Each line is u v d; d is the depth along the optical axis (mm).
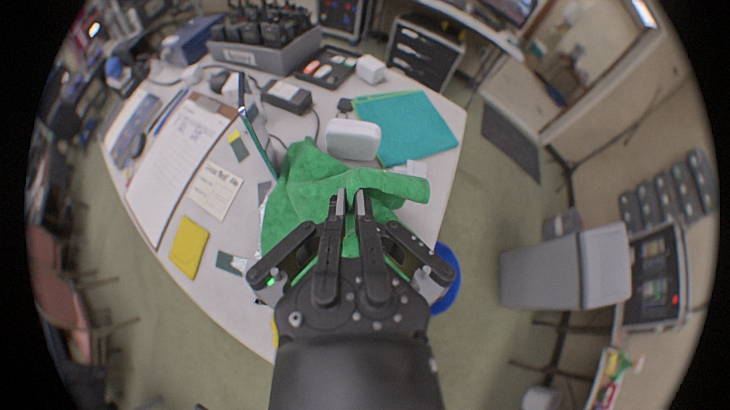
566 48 1605
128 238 687
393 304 92
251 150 293
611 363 273
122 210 711
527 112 1819
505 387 880
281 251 110
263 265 101
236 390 654
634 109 493
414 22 1002
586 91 932
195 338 686
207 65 331
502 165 1396
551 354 994
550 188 1491
